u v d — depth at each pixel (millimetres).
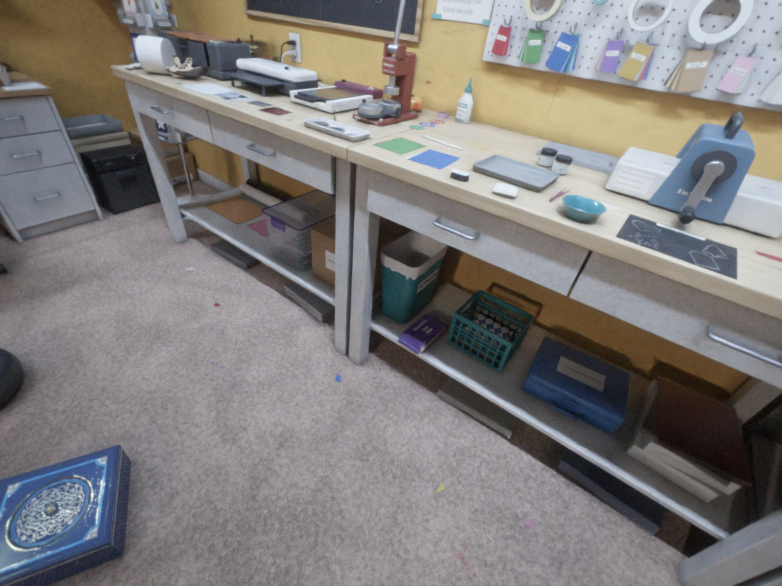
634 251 698
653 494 1031
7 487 985
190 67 1499
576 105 1184
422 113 1424
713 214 806
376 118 1231
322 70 1719
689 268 657
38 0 2118
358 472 1202
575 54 1086
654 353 1392
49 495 981
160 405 1326
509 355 1333
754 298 621
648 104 1077
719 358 704
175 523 1042
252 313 1747
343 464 1218
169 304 1744
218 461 1189
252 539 1029
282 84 1410
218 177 2714
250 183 2306
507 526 1115
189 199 2478
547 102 1229
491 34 1215
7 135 1798
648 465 1094
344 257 1280
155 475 1138
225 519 1061
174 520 1048
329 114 1279
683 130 1057
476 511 1140
